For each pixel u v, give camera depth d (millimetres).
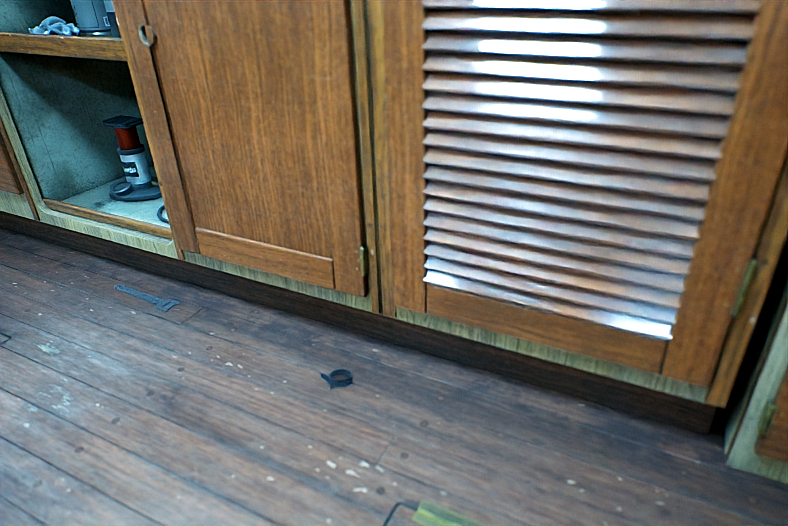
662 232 670
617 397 888
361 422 887
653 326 738
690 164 629
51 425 898
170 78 933
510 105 691
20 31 1241
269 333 1103
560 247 742
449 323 912
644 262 700
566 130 674
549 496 758
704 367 725
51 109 1336
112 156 1508
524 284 797
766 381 713
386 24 710
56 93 1339
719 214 632
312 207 919
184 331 1116
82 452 847
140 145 1391
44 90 1313
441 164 779
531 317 813
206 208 1042
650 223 676
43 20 1247
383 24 713
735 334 698
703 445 829
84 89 1400
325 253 954
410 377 978
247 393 952
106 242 1363
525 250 774
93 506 762
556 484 775
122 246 1339
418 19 688
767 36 539
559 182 712
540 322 810
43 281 1306
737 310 668
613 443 836
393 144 786
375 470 803
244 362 1026
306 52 790
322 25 752
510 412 898
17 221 1519
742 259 643
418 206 815
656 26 580
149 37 905
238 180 970
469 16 666
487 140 727
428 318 928
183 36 879
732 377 725
